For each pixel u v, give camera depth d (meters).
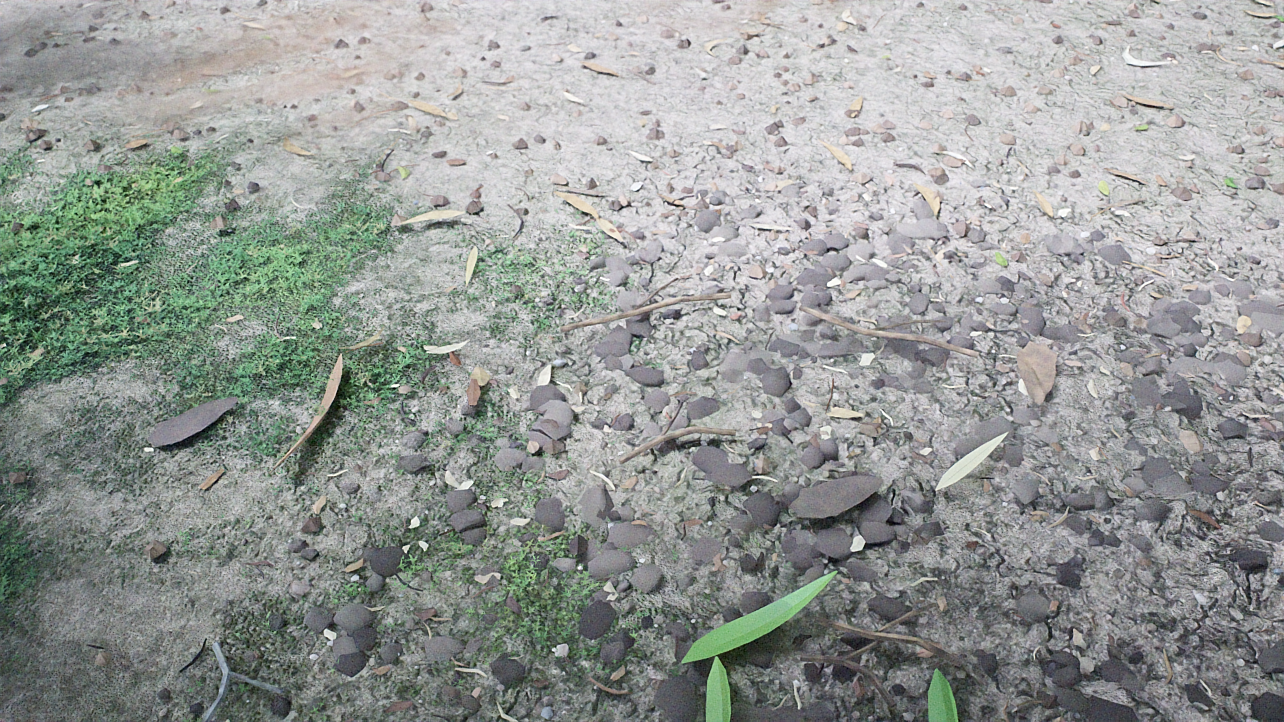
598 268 0.675
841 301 0.645
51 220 0.731
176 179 0.765
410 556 0.508
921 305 0.627
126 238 0.702
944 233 0.684
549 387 0.585
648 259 0.678
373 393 0.583
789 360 0.603
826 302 0.641
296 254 0.682
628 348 0.616
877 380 0.581
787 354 0.608
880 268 0.663
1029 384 0.569
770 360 0.596
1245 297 0.633
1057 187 0.718
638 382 0.594
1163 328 0.607
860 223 0.695
